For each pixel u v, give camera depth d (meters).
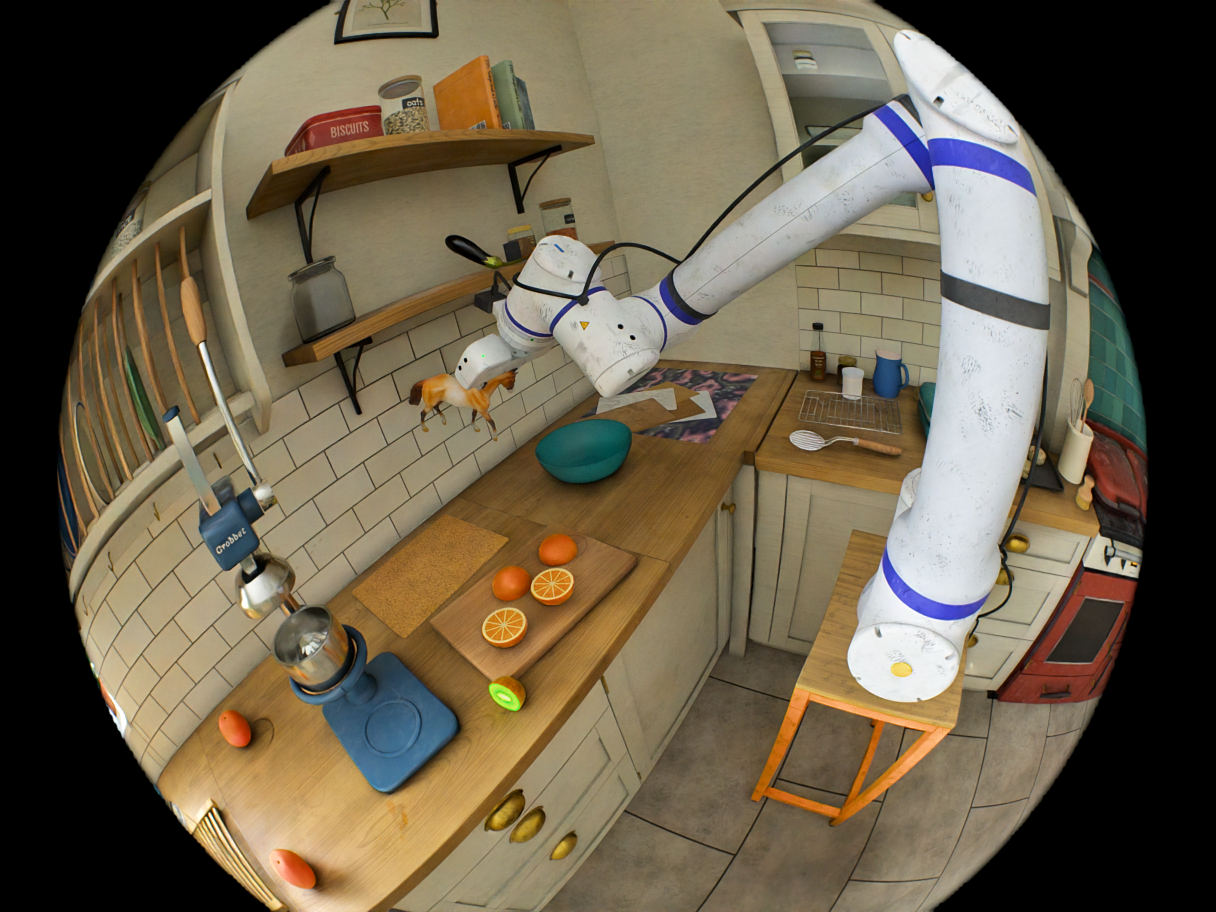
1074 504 0.569
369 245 0.785
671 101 1.104
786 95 0.705
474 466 1.177
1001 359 0.219
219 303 0.439
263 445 0.680
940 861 0.519
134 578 0.415
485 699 0.603
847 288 1.190
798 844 0.856
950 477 0.304
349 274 0.767
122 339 0.312
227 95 0.180
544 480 1.123
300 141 0.443
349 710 0.569
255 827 0.334
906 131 0.243
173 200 0.326
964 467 0.286
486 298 0.672
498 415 1.219
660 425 1.263
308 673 0.388
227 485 0.372
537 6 0.831
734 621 1.444
